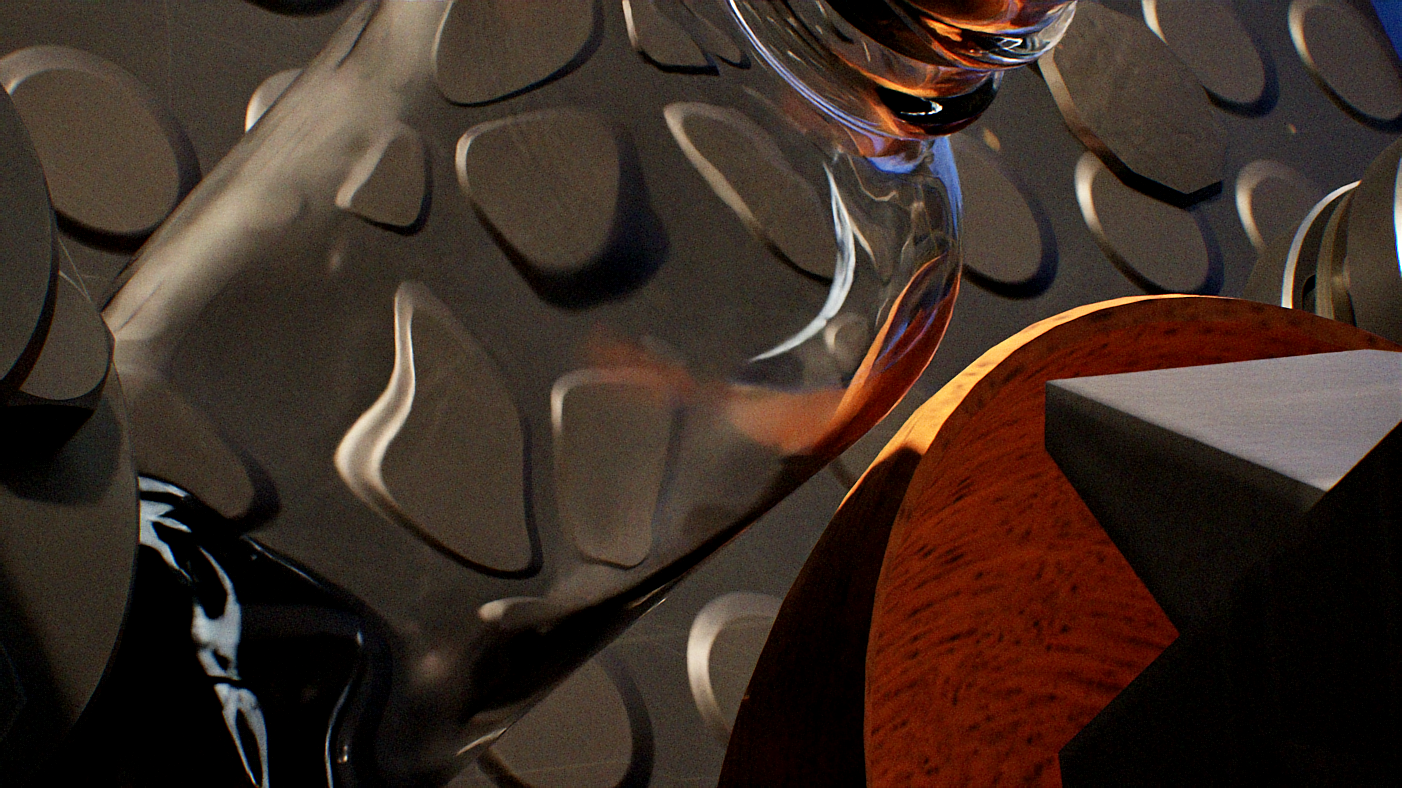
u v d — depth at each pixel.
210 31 0.303
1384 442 0.064
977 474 0.263
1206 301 0.268
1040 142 0.368
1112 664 0.288
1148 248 0.369
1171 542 0.076
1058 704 0.286
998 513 0.271
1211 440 0.074
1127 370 0.267
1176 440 0.075
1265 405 0.079
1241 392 0.081
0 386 0.188
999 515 0.271
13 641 0.204
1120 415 0.078
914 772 0.275
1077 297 0.357
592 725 0.286
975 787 0.281
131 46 0.296
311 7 0.312
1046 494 0.274
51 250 0.195
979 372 0.248
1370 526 0.065
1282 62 0.406
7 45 0.288
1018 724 0.284
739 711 0.244
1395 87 0.418
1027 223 0.359
